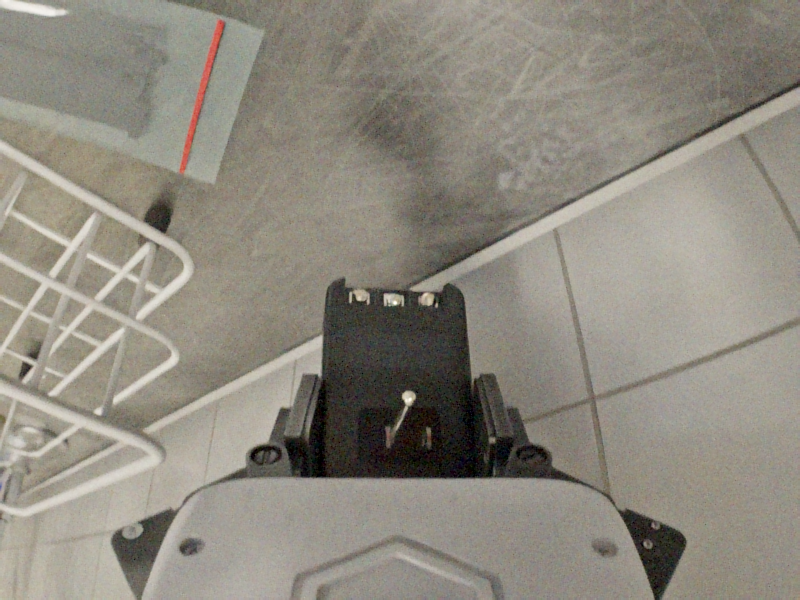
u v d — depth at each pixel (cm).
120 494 50.0
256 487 11.8
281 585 9.2
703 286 19.8
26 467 66.8
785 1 15.9
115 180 25.2
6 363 41.6
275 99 21.7
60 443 55.2
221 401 43.0
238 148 23.8
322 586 9.3
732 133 21.3
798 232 17.6
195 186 25.7
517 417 17.7
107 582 44.4
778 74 18.9
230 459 38.2
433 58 20.1
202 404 45.0
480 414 17.4
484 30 19.0
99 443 55.5
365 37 19.4
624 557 9.8
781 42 17.6
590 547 10.0
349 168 24.8
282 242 29.0
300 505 11.2
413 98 21.6
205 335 37.0
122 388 44.4
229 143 23.5
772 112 20.0
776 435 15.5
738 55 18.6
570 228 26.0
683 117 21.5
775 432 15.6
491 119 22.4
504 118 22.3
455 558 9.9
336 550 10.0
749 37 17.8
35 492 75.7
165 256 30.0
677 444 18.0
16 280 31.9
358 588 9.3
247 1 18.0
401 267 30.6
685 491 17.0
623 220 23.9
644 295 21.6
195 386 43.5
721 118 21.3
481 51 19.7
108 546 47.2
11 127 22.0
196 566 9.7
